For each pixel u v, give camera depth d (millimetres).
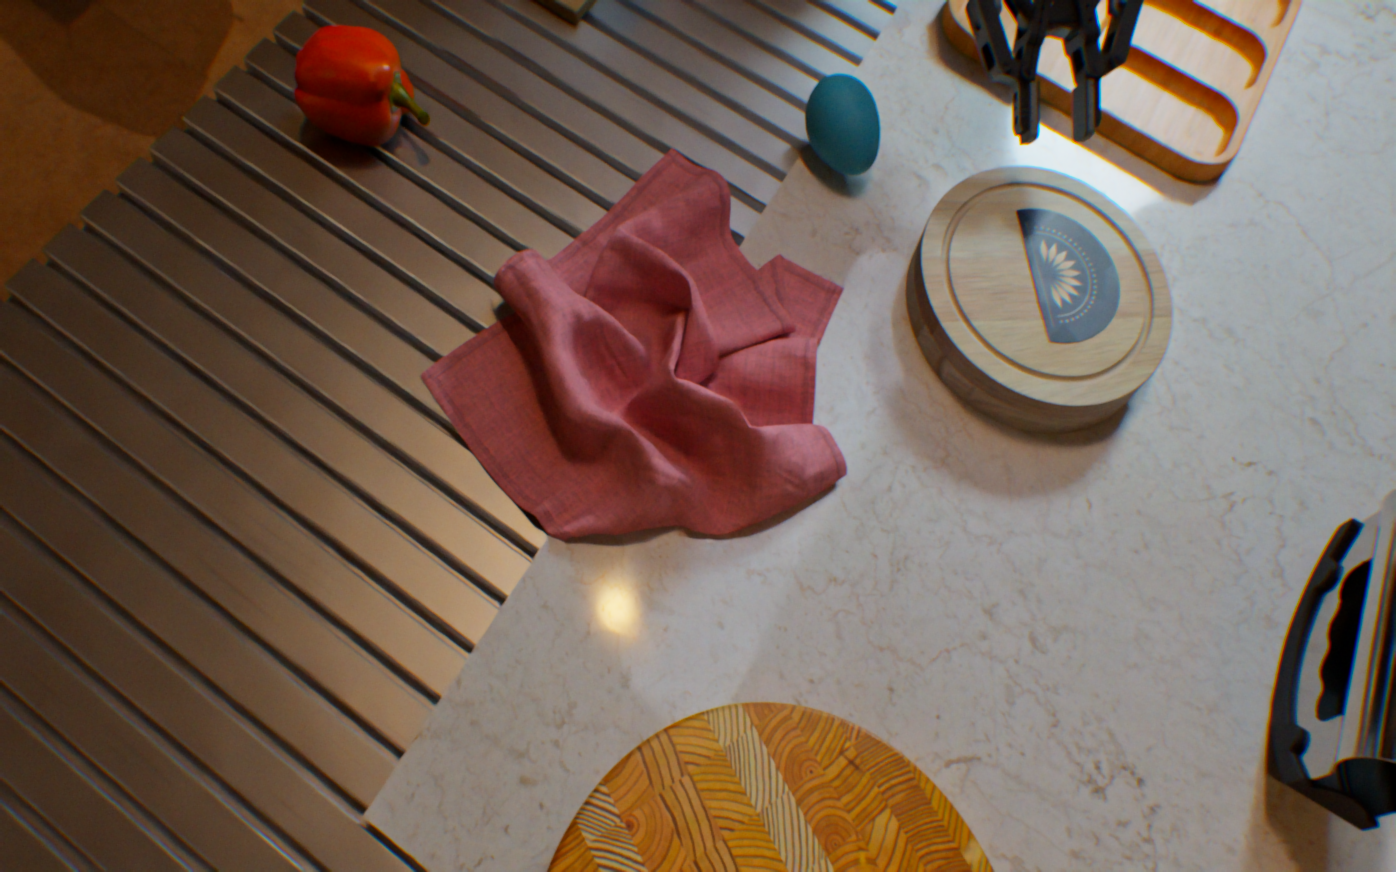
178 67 1812
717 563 660
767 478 649
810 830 571
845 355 733
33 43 1810
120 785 581
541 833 584
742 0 890
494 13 850
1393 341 775
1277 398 746
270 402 686
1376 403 751
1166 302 726
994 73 730
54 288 711
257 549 643
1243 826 615
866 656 642
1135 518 696
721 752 585
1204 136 838
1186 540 692
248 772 588
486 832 582
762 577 658
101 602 634
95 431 681
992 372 690
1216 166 812
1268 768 631
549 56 835
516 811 588
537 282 685
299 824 578
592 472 676
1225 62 876
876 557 670
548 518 660
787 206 786
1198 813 616
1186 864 603
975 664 645
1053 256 735
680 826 566
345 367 702
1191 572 682
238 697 605
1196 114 848
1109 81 856
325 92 728
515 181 779
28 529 650
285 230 745
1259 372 754
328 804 584
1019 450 712
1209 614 671
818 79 856
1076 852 601
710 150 806
